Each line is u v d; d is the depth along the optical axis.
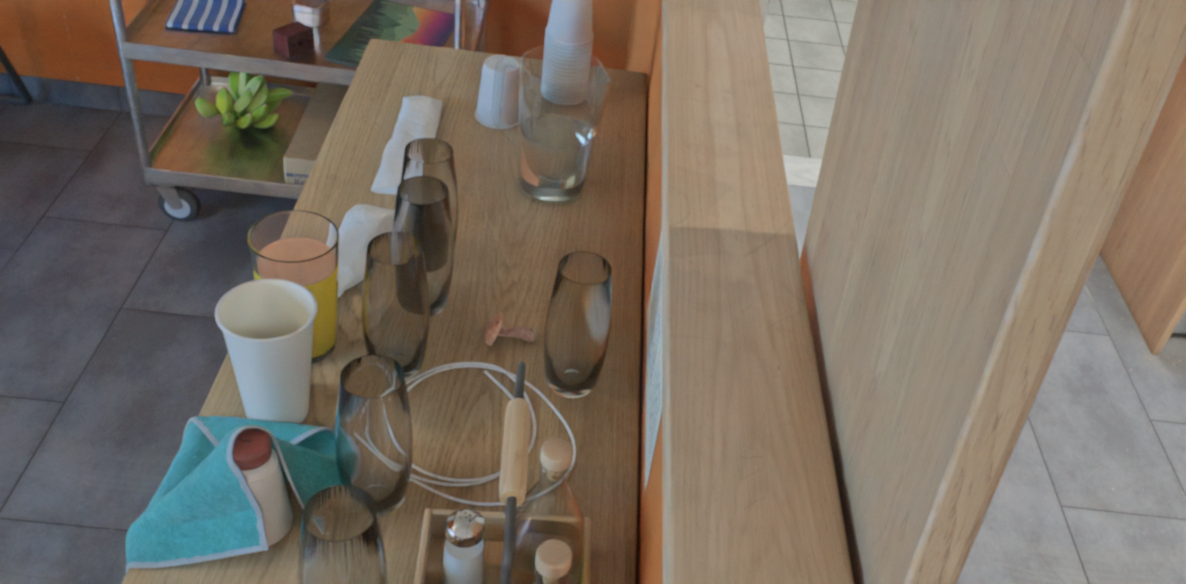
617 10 2.880
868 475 0.733
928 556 0.620
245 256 2.693
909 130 0.692
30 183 2.818
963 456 0.567
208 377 2.371
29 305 2.478
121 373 2.352
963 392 0.558
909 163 0.686
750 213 1.042
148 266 2.625
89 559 1.997
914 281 0.657
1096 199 0.465
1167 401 2.675
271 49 2.520
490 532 1.005
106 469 2.154
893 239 0.710
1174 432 2.592
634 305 1.308
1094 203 0.466
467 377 1.182
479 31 2.663
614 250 1.388
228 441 0.931
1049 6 0.484
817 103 3.631
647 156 1.580
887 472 0.688
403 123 1.524
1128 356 2.790
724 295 0.941
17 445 2.175
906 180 0.690
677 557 0.723
